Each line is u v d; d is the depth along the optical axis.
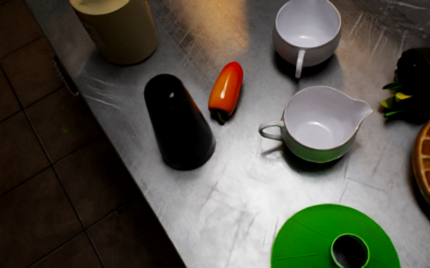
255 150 0.551
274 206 0.516
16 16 1.878
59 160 1.544
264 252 0.493
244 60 0.616
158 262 1.345
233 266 0.490
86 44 0.658
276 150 0.548
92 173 1.506
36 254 1.397
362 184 0.517
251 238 0.501
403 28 0.612
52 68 1.731
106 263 1.361
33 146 1.578
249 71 0.606
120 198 1.453
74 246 1.394
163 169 0.552
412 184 0.511
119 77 0.624
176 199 0.532
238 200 0.523
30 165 1.544
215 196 0.529
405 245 0.481
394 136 0.540
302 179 0.527
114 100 0.607
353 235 0.395
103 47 0.593
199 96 0.596
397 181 0.514
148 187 0.543
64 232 1.420
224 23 0.649
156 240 1.377
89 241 1.398
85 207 1.452
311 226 0.458
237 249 0.497
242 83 0.599
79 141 1.568
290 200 0.517
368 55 0.598
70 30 0.673
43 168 1.533
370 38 0.610
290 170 0.534
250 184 0.531
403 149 0.532
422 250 0.477
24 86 1.704
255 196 0.523
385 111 0.557
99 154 1.536
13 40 1.818
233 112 0.579
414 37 0.603
